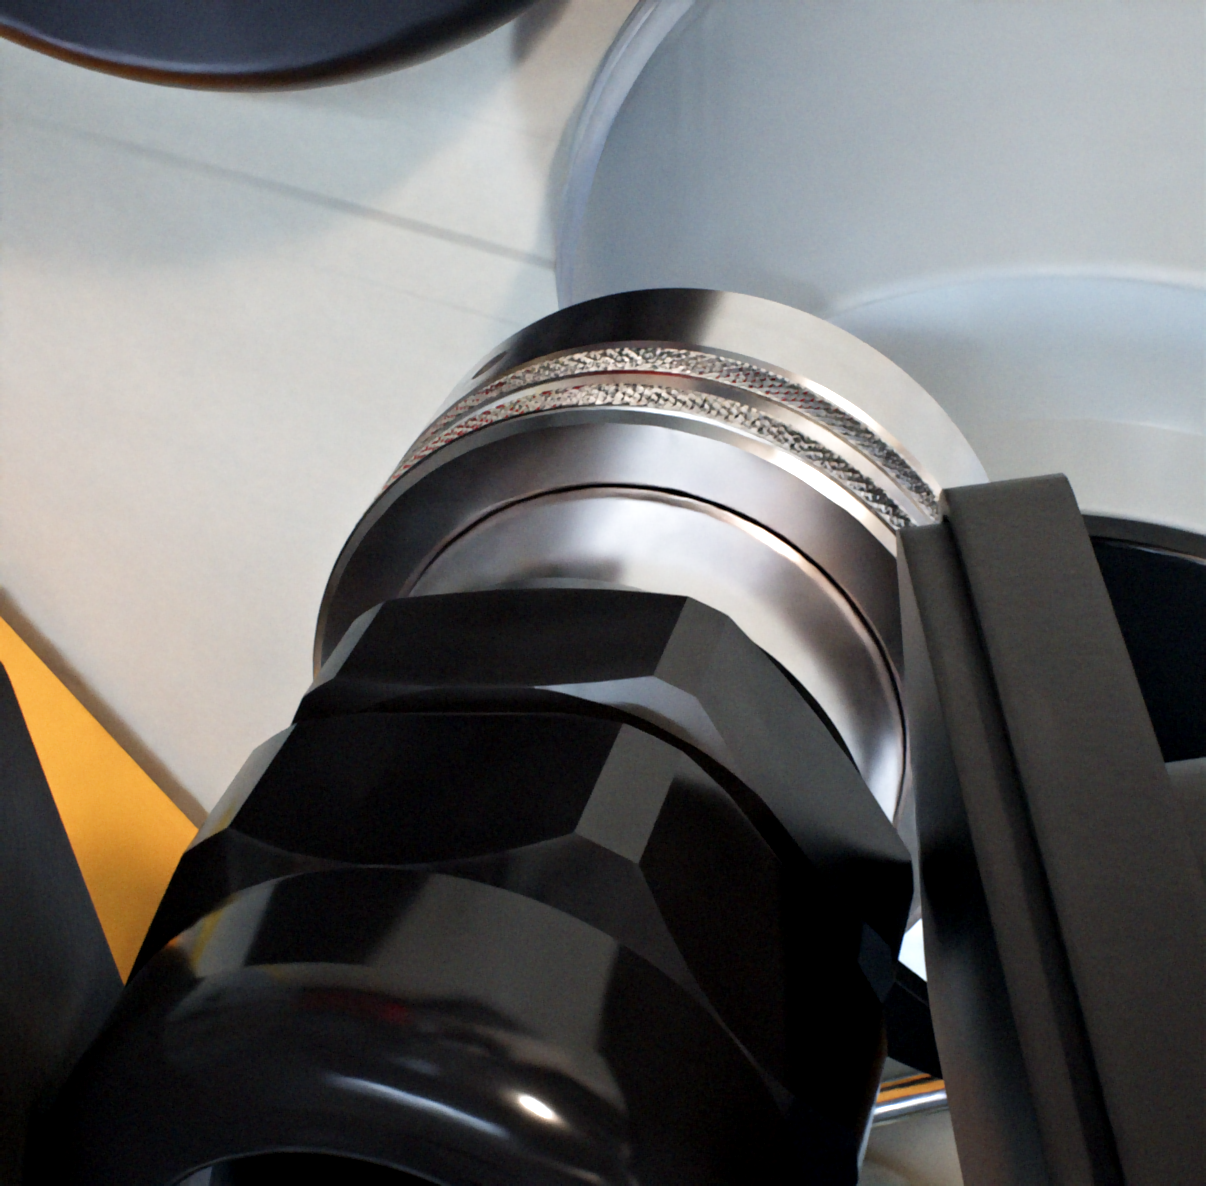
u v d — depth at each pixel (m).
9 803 0.100
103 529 0.288
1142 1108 0.072
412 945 0.087
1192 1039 0.074
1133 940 0.077
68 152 0.248
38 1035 0.100
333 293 0.252
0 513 0.291
